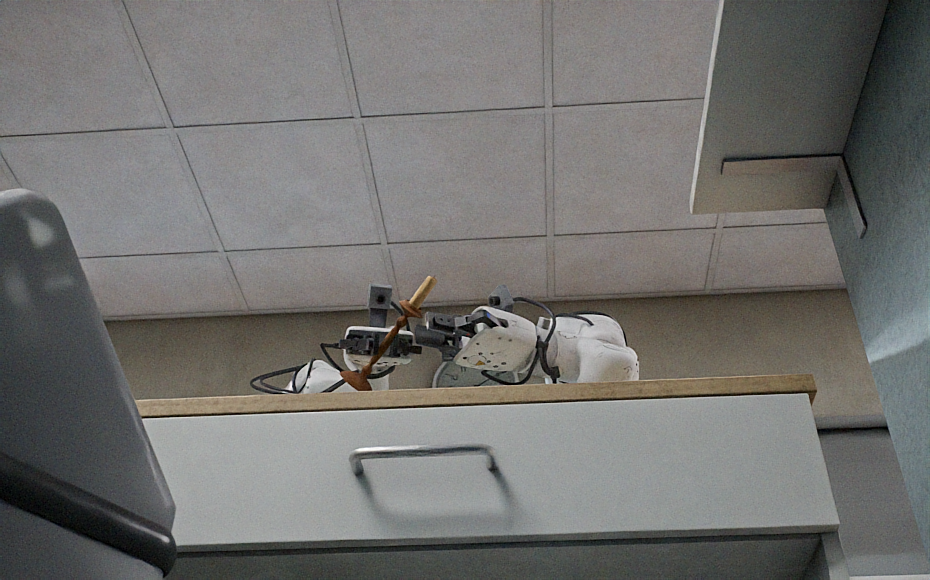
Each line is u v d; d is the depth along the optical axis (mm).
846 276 1044
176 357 3859
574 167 3333
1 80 3039
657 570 1029
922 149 832
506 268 3749
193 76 3027
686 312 3820
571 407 1059
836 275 3784
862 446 3402
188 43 2930
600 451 1024
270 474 1034
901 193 882
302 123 3170
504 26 2884
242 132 3207
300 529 993
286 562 1012
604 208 3490
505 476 1014
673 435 1029
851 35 918
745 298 3841
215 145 3252
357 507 1004
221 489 1028
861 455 3382
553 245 3638
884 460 3364
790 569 1028
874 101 939
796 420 1030
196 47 2942
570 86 3060
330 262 3721
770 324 3758
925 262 836
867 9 896
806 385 1058
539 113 3138
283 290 3853
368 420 1066
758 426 1029
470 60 2981
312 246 3649
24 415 675
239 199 3452
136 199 3452
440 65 2995
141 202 3464
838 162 1041
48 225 751
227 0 2813
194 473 1041
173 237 3609
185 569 1026
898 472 3332
